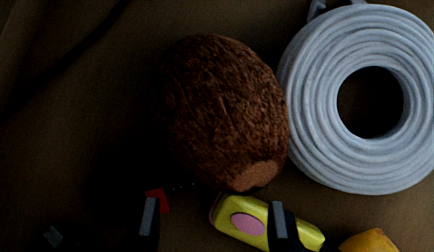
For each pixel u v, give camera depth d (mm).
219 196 446
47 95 400
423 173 478
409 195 532
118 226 412
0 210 393
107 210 408
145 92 431
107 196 407
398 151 463
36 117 399
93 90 415
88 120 415
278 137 377
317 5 467
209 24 445
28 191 401
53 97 402
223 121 353
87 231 423
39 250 409
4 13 325
